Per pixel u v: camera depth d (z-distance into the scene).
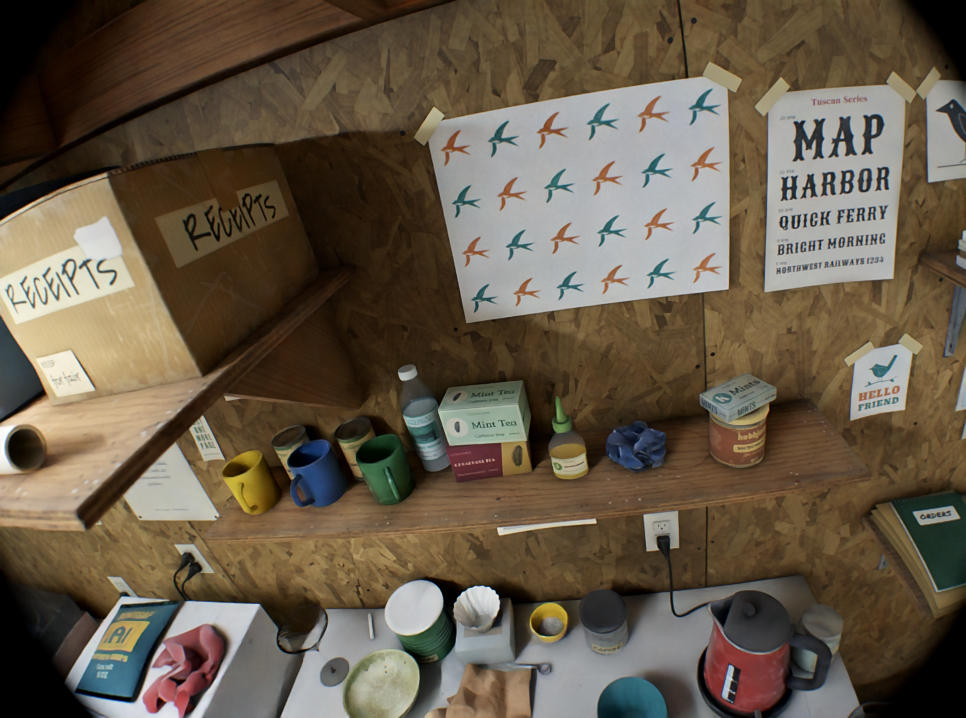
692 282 0.722
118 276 0.404
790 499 0.901
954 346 0.708
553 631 1.010
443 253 0.745
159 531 1.158
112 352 0.439
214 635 0.903
